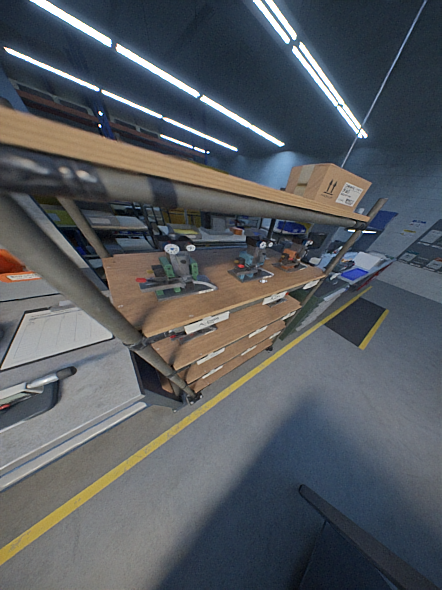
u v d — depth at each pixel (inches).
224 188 6.51
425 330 87.93
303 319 51.98
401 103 104.69
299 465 32.82
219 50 176.75
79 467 27.84
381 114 112.91
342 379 52.12
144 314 11.84
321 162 150.28
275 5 51.10
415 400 50.10
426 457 37.74
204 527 24.93
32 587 19.47
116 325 8.27
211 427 35.69
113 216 47.18
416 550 26.43
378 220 86.25
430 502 31.47
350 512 28.68
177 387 41.57
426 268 126.18
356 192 17.03
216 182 6.16
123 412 21.55
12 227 4.02
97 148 3.96
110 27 169.25
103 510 24.70
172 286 13.33
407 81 99.63
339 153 137.42
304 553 24.48
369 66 108.15
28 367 15.36
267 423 38.15
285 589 21.93
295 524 26.60
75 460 28.42
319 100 134.93
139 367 23.76
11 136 3.24
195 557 22.77
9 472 15.82
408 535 27.60
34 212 16.60
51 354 16.65
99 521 23.87
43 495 24.93
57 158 3.75
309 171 15.06
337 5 107.59
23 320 19.51
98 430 19.65
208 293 15.77
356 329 77.05
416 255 126.12
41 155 3.59
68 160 3.86
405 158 111.25
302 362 55.22
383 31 98.65
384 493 31.46
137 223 54.03
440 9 83.47
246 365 50.52
